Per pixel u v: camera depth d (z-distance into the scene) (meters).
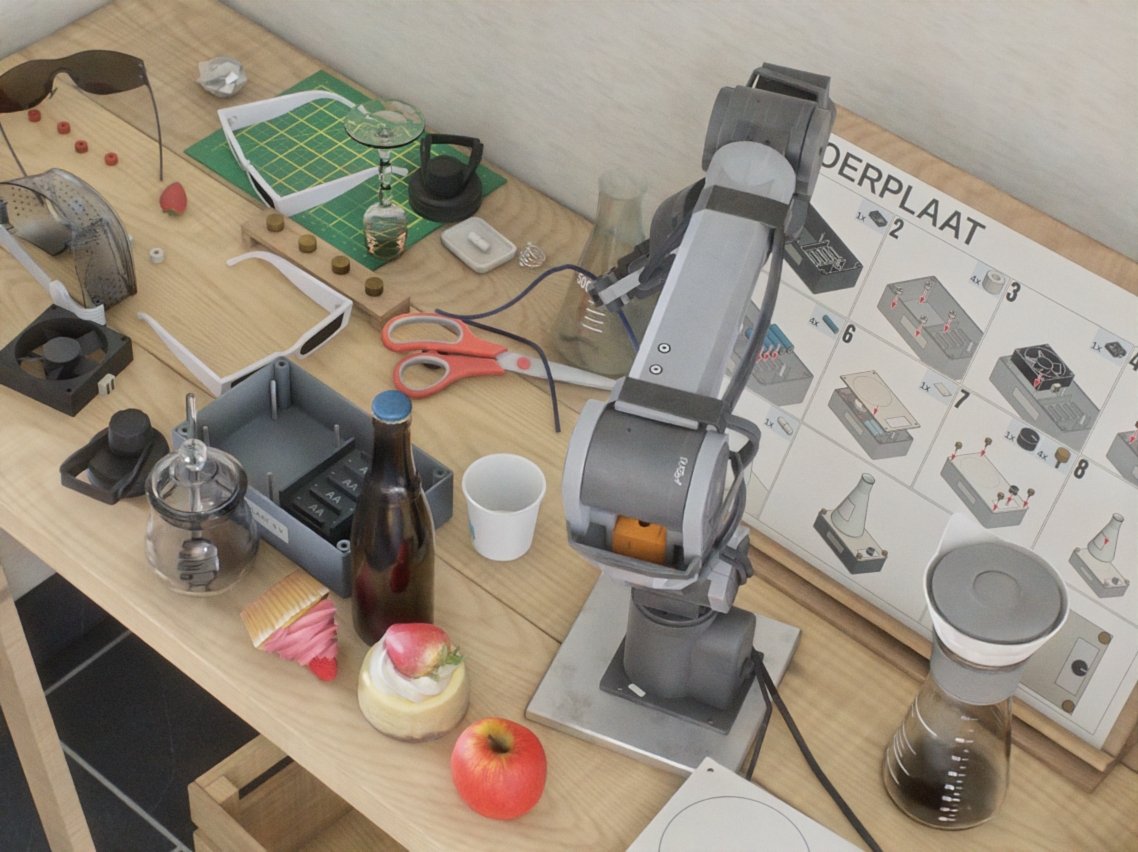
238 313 1.898
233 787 2.278
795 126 1.397
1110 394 1.553
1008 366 1.592
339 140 2.067
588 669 1.626
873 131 1.630
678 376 1.273
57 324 1.851
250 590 1.681
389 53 2.095
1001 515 1.609
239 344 1.871
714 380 1.280
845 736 1.610
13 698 2.188
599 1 1.863
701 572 1.452
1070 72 1.574
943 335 1.618
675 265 1.336
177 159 2.040
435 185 1.973
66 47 2.154
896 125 1.711
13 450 1.772
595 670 1.626
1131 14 1.514
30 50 2.147
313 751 1.584
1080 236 1.552
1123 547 1.561
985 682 1.452
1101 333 1.551
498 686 1.627
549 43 1.934
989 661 1.428
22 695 2.171
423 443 1.799
